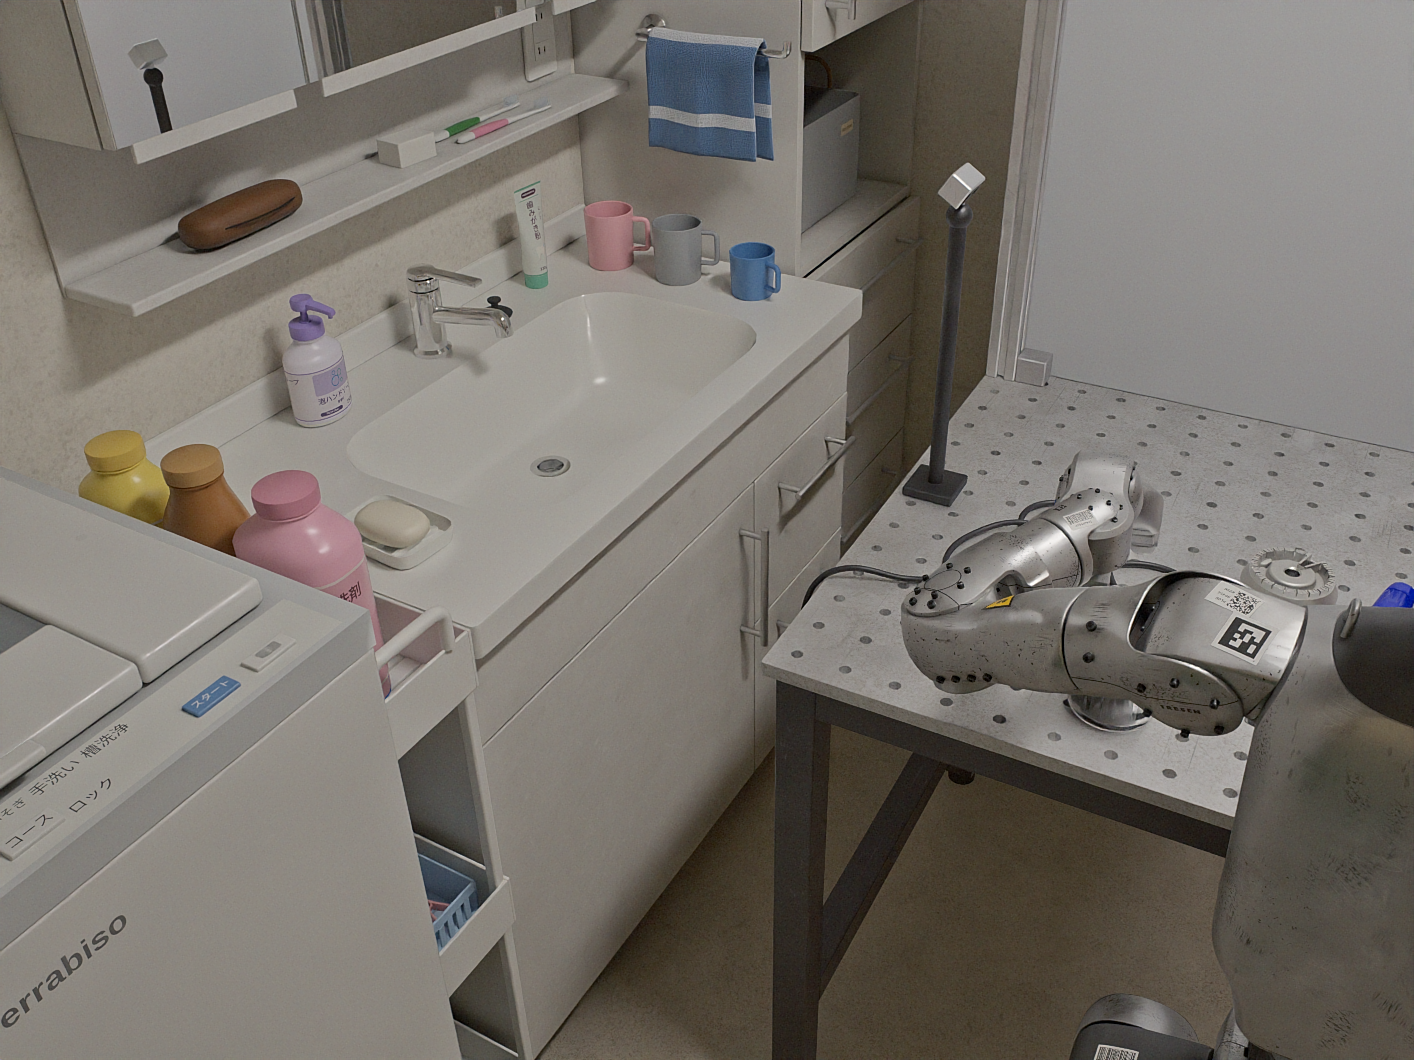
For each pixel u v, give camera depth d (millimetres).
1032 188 1611
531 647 1383
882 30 2142
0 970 712
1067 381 1758
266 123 1480
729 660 1867
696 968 1871
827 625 1325
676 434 1549
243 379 1560
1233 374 1648
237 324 1530
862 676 1259
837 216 2138
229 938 872
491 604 1276
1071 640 778
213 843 834
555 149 1978
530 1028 1623
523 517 1404
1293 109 1461
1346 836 688
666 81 1811
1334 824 688
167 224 1400
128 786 768
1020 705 1220
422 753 1405
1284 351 1603
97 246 1333
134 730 809
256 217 1389
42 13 1117
